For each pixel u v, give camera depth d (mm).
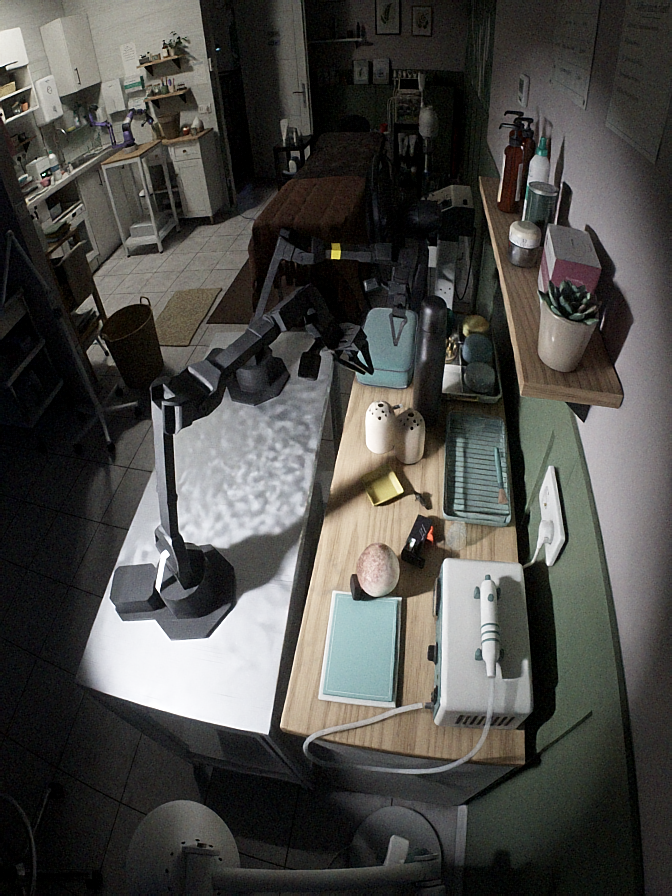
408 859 524
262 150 5058
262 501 1077
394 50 4215
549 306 521
